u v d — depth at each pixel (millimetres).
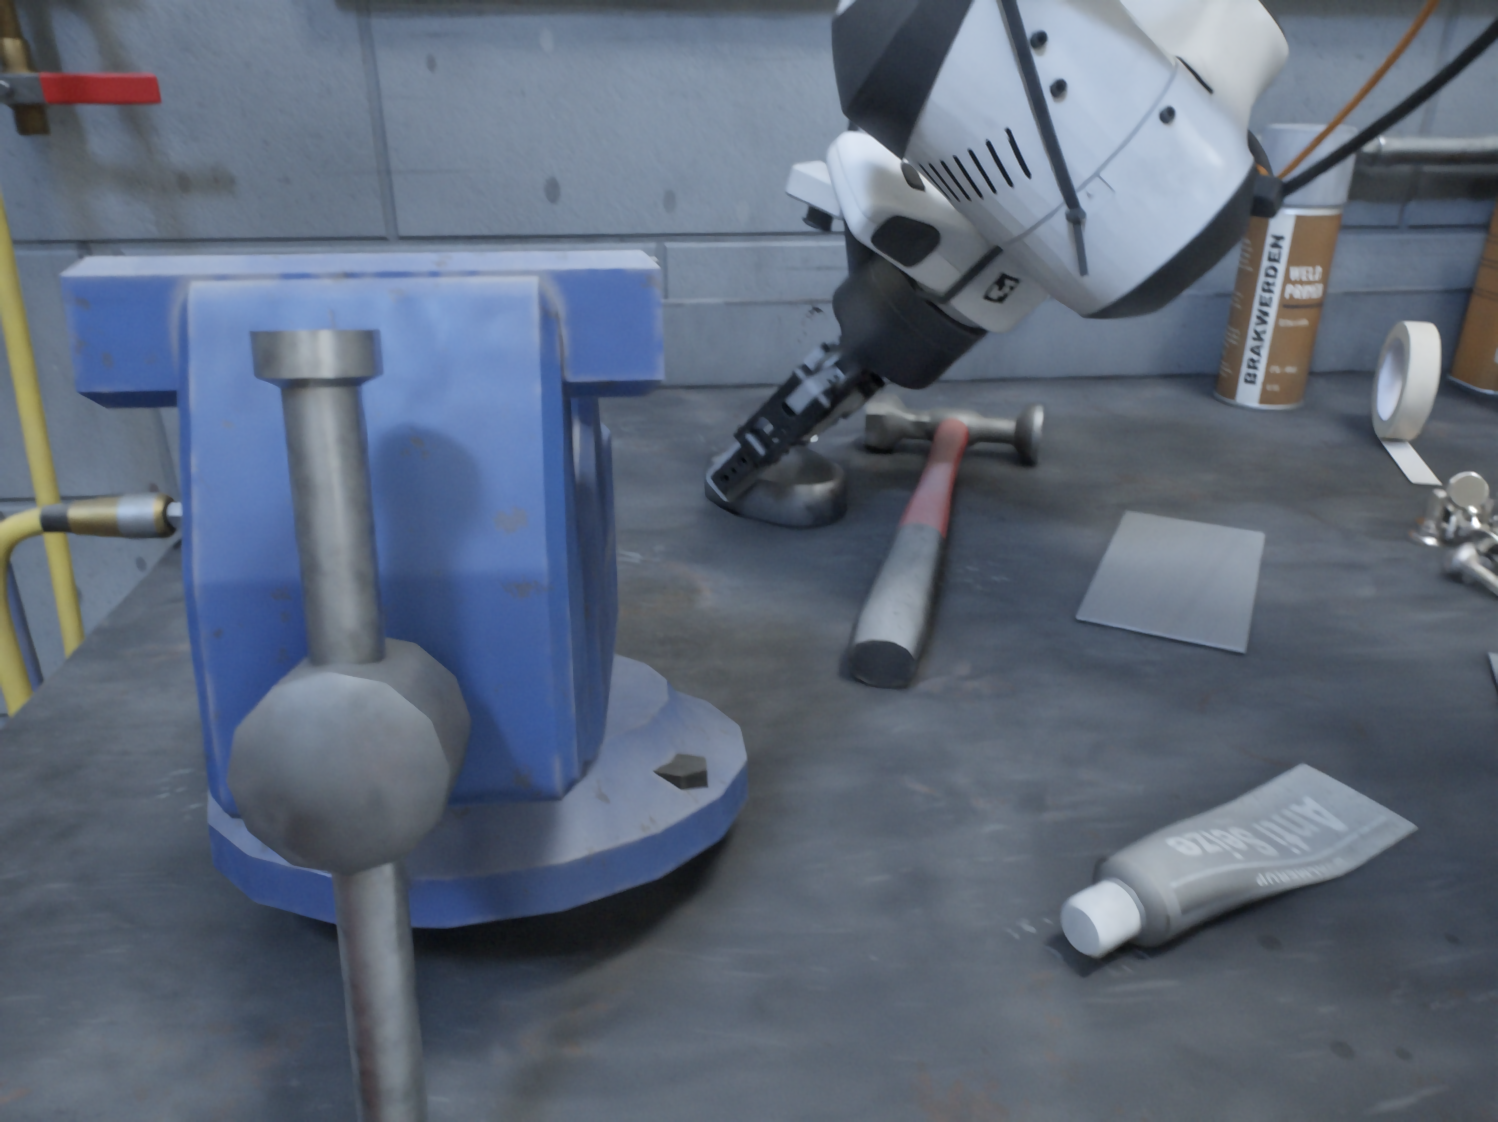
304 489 200
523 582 236
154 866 375
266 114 805
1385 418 785
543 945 343
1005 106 408
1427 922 353
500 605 237
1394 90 869
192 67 788
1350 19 844
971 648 513
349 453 201
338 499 201
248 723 200
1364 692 479
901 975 332
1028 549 615
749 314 883
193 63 787
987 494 690
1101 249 431
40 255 831
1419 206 910
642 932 348
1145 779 422
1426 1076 300
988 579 580
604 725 329
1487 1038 312
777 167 852
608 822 317
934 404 864
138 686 481
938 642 518
